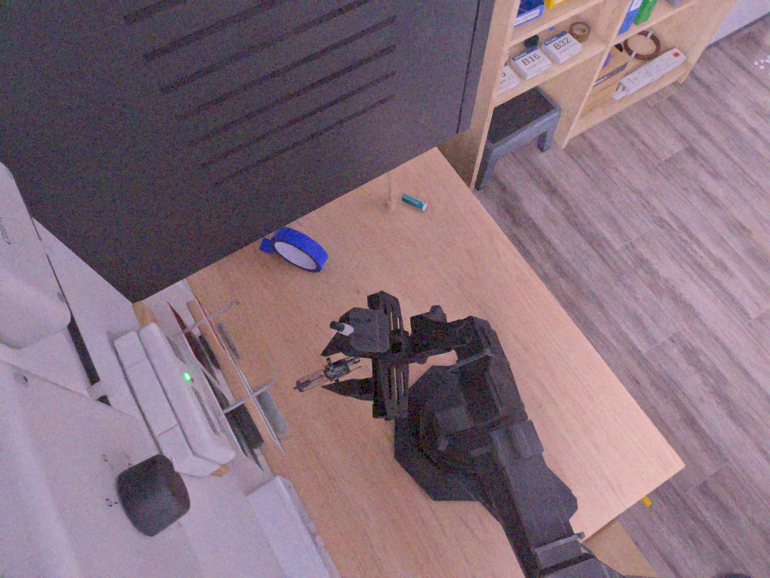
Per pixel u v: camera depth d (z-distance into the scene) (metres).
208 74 0.406
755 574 1.580
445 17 0.494
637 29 1.697
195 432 0.410
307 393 0.930
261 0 0.381
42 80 0.344
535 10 1.391
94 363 0.382
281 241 0.941
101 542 0.173
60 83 0.352
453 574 0.826
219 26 0.379
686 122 2.176
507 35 1.356
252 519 0.581
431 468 0.874
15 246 0.263
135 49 0.360
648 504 1.290
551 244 1.979
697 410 1.755
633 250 1.968
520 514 0.566
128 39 0.352
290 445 0.898
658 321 1.867
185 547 0.237
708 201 2.042
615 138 2.150
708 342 1.839
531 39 1.649
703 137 2.149
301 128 0.510
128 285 0.560
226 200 0.535
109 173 0.431
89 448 0.200
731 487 1.668
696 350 1.829
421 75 0.542
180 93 0.407
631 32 1.692
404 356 0.656
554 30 1.696
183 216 0.520
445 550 0.839
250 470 0.719
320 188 0.606
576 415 0.913
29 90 0.344
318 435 0.904
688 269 1.939
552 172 2.093
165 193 0.483
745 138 2.146
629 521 1.634
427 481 0.867
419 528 0.850
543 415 0.914
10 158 0.375
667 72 2.169
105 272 0.525
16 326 0.263
